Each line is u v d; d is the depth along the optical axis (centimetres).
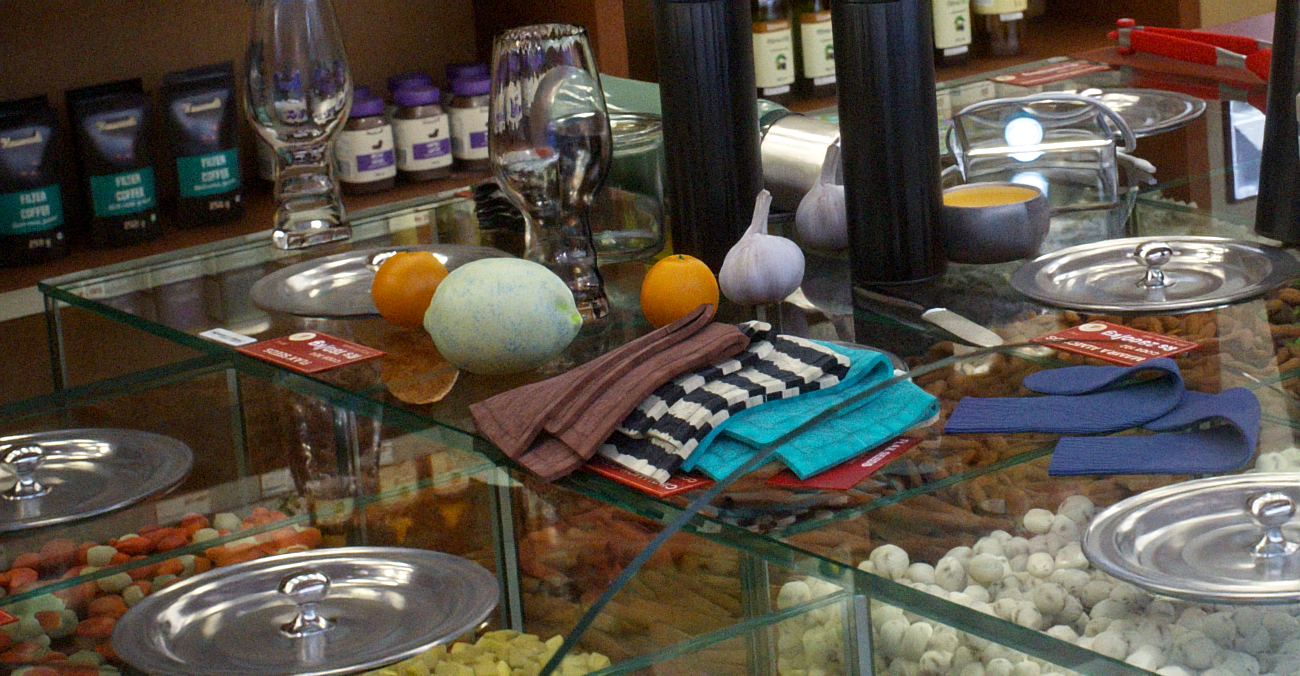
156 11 437.7
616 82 251.5
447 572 167.1
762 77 470.4
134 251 409.6
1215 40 289.8
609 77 253.1
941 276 220.0
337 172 435.2
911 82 216.7
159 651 158.7
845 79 217.5
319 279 235.7
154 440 195.0
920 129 217.5
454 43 466.4
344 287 233.4
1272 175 220.1
